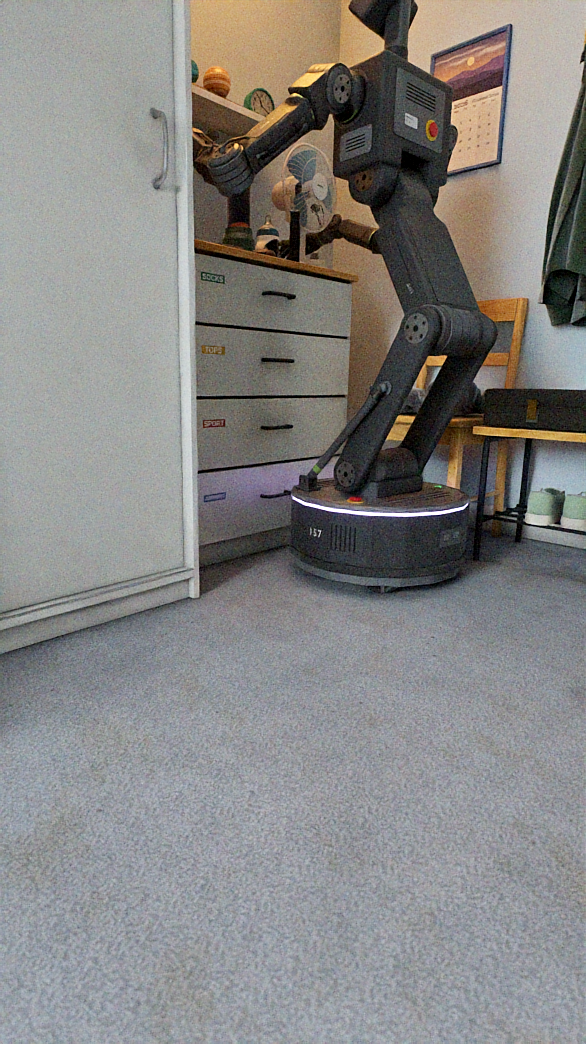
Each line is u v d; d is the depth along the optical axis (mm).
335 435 2159
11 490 1222
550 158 2015
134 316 1356
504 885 689
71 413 1287
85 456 1327
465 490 2409
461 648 1303
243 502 1884
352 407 2731
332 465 2175
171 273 1407
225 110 1972
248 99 2098
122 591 1410
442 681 1158
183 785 850
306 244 2214
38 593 1301
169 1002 554
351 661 1235
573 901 669
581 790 852
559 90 1966
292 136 1406
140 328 1372
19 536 1250
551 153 2010
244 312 1759
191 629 1381
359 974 583
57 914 643
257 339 1813
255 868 707
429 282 1449
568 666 1228
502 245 2165
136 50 1257
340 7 2464
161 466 1477
